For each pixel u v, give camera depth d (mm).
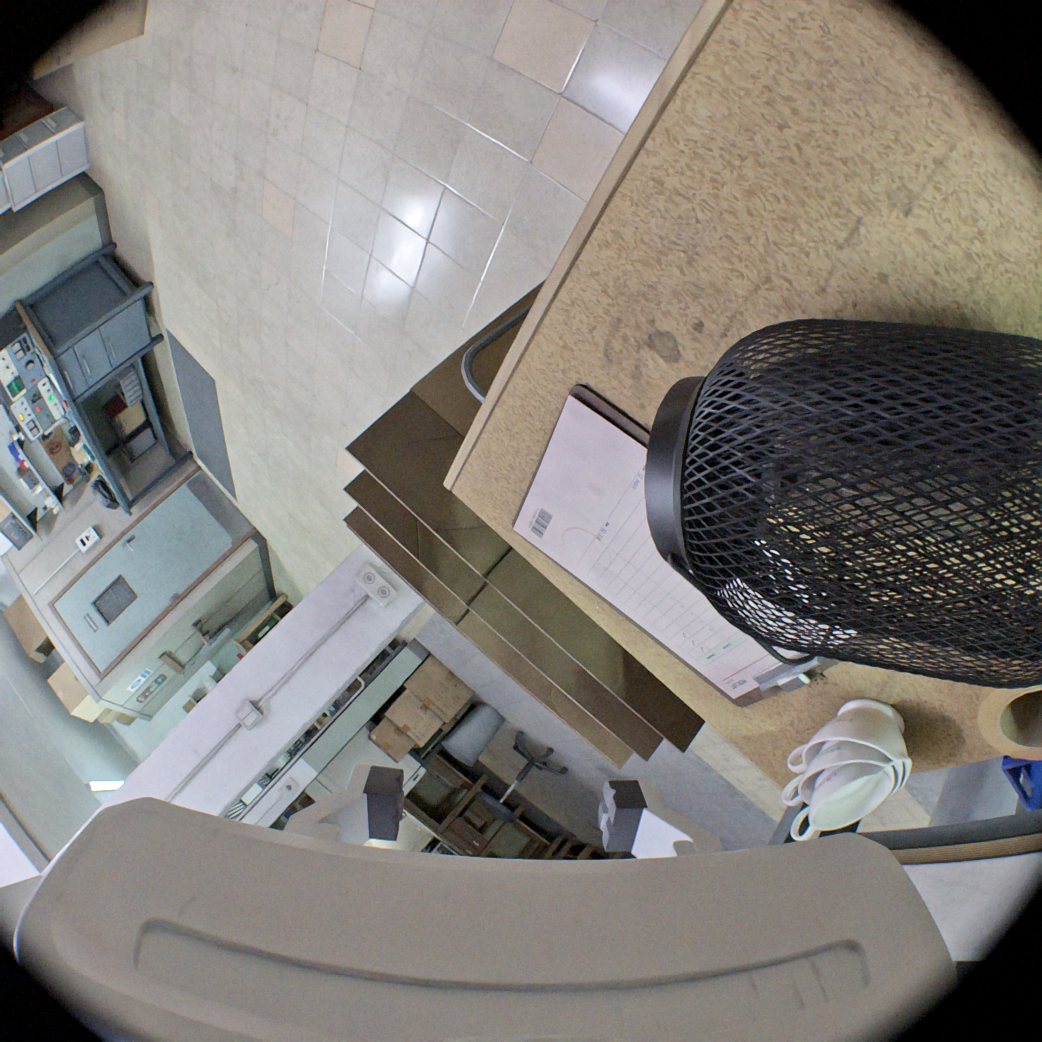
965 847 367
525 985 79
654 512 272
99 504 4567
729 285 301
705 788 2718
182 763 1757
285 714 1963
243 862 100
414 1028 68
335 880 101
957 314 215
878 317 250
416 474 916
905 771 375
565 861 115
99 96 1964
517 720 3800
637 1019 71
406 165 1349
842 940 80
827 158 211
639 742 986
